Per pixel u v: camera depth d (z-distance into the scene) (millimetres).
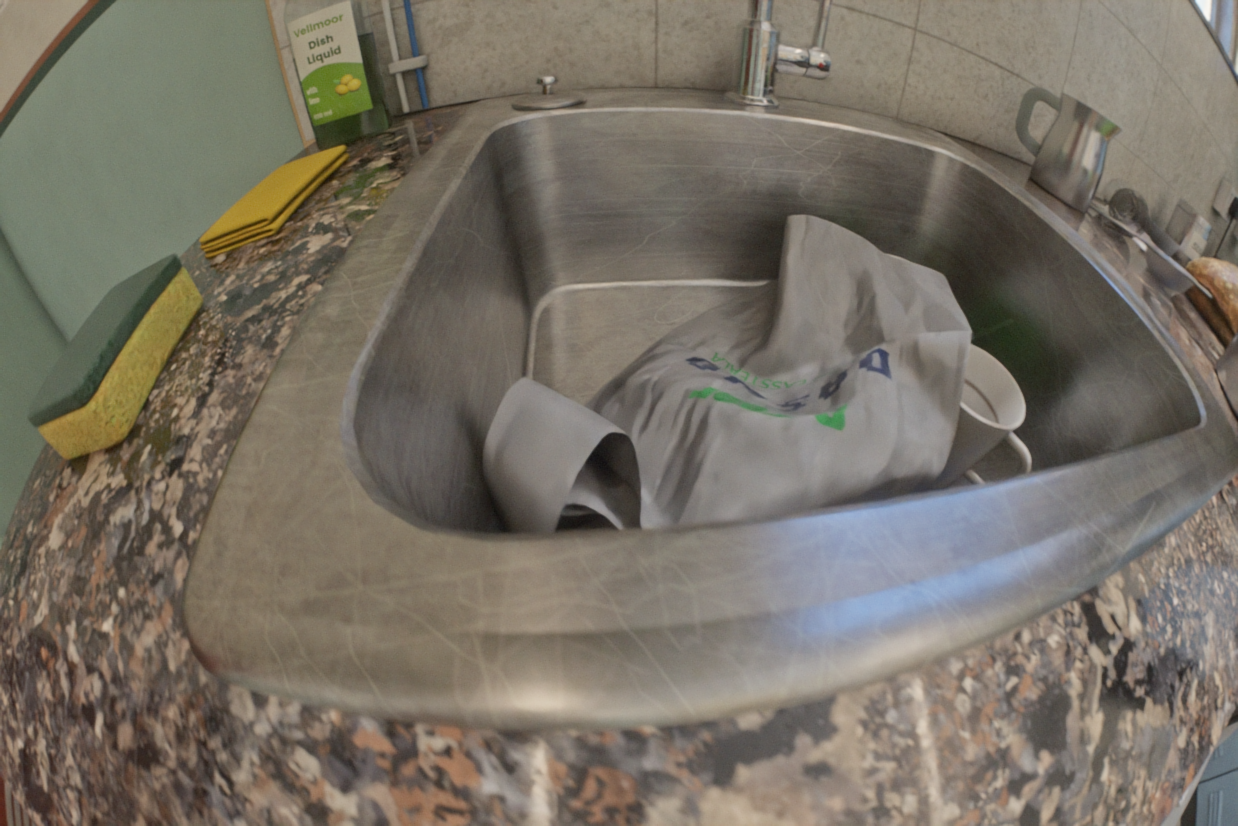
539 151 332
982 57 296
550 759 63
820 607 76
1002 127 361
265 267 178
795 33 327
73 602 66
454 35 323
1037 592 68
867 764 57
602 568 83
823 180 354
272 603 76
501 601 79
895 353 246
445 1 293
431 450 168
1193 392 112
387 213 190
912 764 55
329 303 143
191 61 256
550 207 371
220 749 55
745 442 228
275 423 108
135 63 217
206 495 96
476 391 232
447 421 188
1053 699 54
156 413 117
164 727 54
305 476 97
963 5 252
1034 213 245
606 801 58
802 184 359
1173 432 127
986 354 247
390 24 292
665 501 241
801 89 376
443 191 205
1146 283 197
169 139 318
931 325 284
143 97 258
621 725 66
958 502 87
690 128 324
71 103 195
